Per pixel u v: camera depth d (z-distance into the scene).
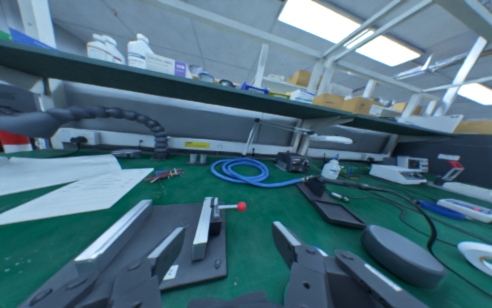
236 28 0.511
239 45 1.682
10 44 0.227
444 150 0.828
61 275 0.109
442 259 0.174
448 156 0.811
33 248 0.131
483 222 0.286
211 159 0.583
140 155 0.519
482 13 0.368
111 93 0.522
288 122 0.773
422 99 2.779
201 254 0.133
